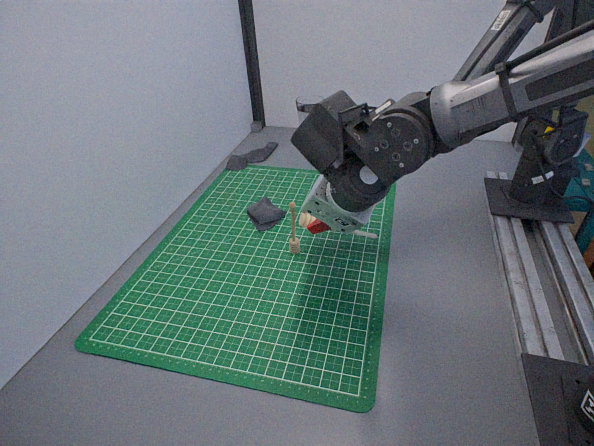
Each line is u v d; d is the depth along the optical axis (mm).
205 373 509
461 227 747
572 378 431
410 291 615
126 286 650
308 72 1086
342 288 624
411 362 511
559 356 466
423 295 607
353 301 600
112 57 615
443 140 311
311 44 1038
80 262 606
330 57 1045
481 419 448
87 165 594
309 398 474
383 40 984
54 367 530
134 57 662
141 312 601
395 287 624
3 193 476
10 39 462
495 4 877
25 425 467
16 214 496
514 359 509
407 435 437
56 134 536
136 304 615
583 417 386
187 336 559
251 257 697
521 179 701
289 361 518
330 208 466
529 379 437
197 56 849
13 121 477
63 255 573
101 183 626
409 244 711
